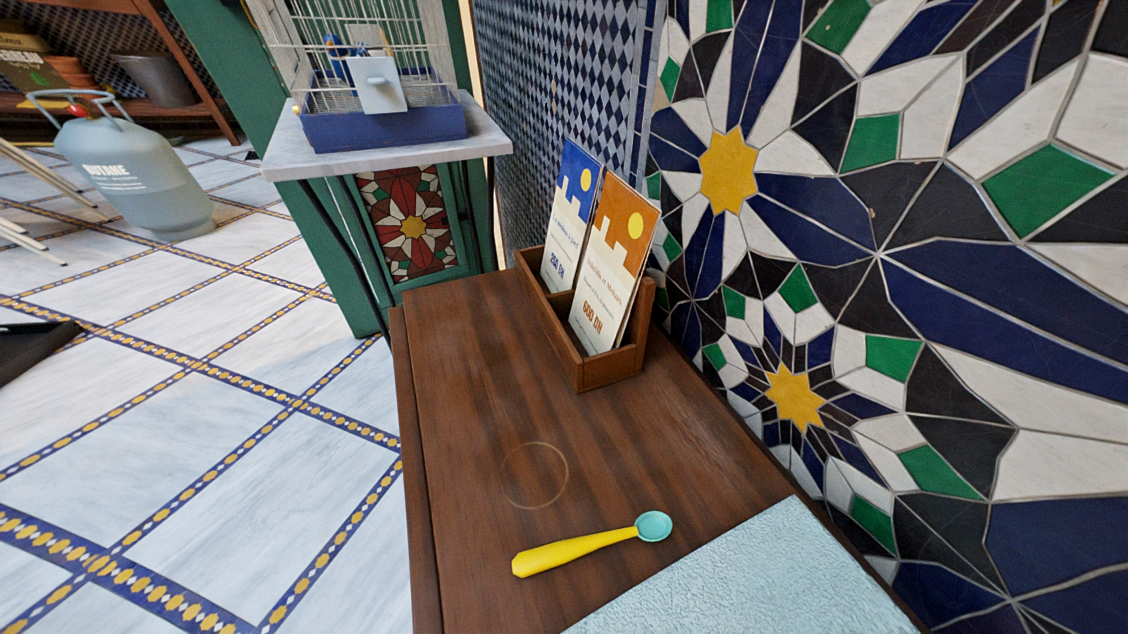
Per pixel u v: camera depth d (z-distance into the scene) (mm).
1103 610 226
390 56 597
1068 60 186
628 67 473
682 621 276
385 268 1421
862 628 278
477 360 468
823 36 265
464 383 442
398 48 1107
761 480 360
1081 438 210
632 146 506
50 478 1173
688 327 489
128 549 1031
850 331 294
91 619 941
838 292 295
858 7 245
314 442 1222
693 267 449
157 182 1913
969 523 262
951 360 244
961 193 221
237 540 1029
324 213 714
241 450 1208
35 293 1759
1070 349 204
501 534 325
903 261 252
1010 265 212
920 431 270
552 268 543
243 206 2382
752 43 313
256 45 982
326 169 628
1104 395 200
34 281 1819
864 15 243
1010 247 211
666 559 312
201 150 3014
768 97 310
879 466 303
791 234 319
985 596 269
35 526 1086
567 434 394
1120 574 217
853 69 253
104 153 1795
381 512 1066
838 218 282
